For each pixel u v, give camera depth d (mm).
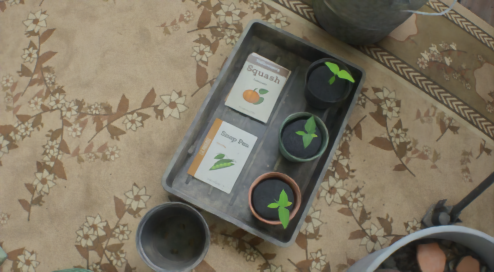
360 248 696
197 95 755
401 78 786
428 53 806
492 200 730
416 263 561
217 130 731
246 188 710
